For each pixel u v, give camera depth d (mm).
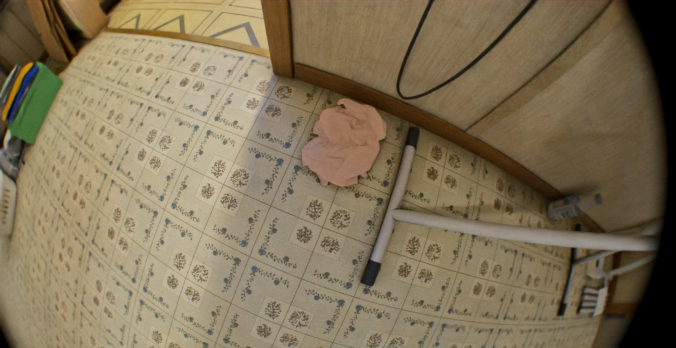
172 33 598
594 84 150
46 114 511
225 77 548
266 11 357
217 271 420
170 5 655
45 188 430
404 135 518
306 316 402
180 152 488
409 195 479
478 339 376
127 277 395
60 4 370
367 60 409
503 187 492
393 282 426
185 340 366
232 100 528
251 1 645
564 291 391
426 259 440
